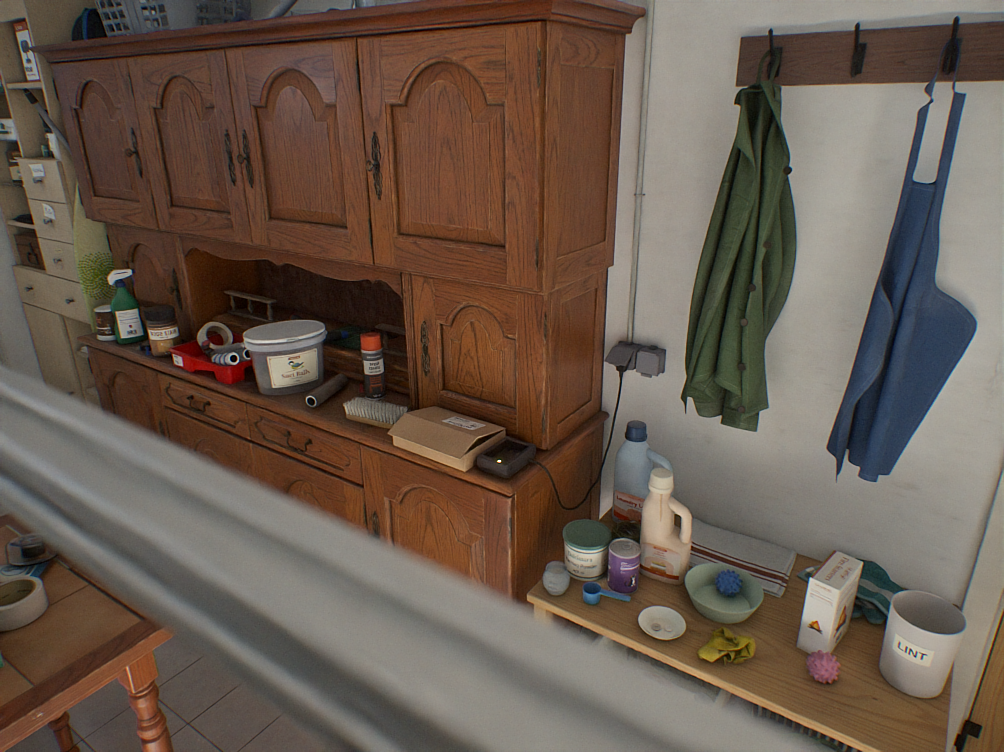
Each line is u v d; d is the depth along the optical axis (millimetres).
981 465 1471
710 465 1843
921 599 1381
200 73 1948
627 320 1851
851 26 1362
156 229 2340
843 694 1343
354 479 1944
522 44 1357
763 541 1800
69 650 1266
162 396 2454
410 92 1565
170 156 2160
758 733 107
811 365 1610
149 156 2223
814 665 1354
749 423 1630
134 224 2407
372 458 1867
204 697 2090
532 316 1622
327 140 1747
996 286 1358
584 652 123
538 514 1766
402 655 123
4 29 2657
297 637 132
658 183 1685
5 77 2691
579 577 1667
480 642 129
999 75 1242
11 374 256
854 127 1412
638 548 1615
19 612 1314
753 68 1468
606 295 1853
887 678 1368
